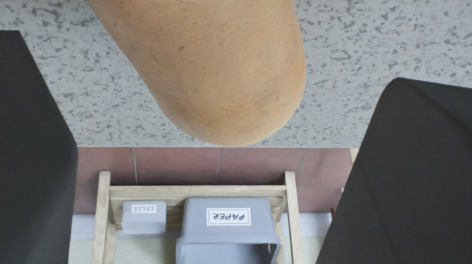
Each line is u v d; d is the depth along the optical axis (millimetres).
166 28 129
